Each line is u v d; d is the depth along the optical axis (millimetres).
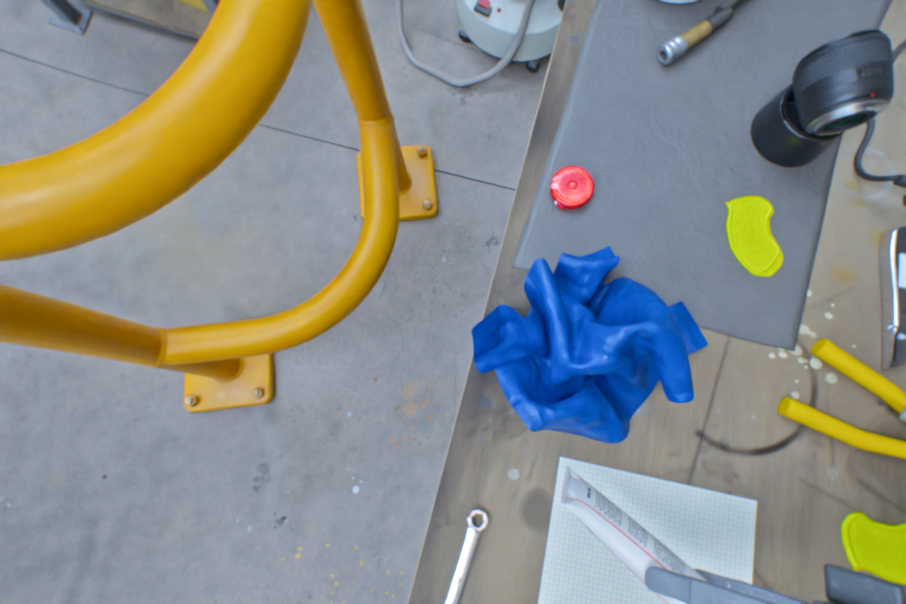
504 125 1659
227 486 1429
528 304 615
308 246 1571
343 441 1454
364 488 1429
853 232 636
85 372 1489
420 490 1429
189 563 1390
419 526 1410
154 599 1373
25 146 1626
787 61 681
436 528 563
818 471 579
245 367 1462
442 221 1591
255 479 1433
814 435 587
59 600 1376
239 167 1621
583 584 552
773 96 671
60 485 1429
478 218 1594
